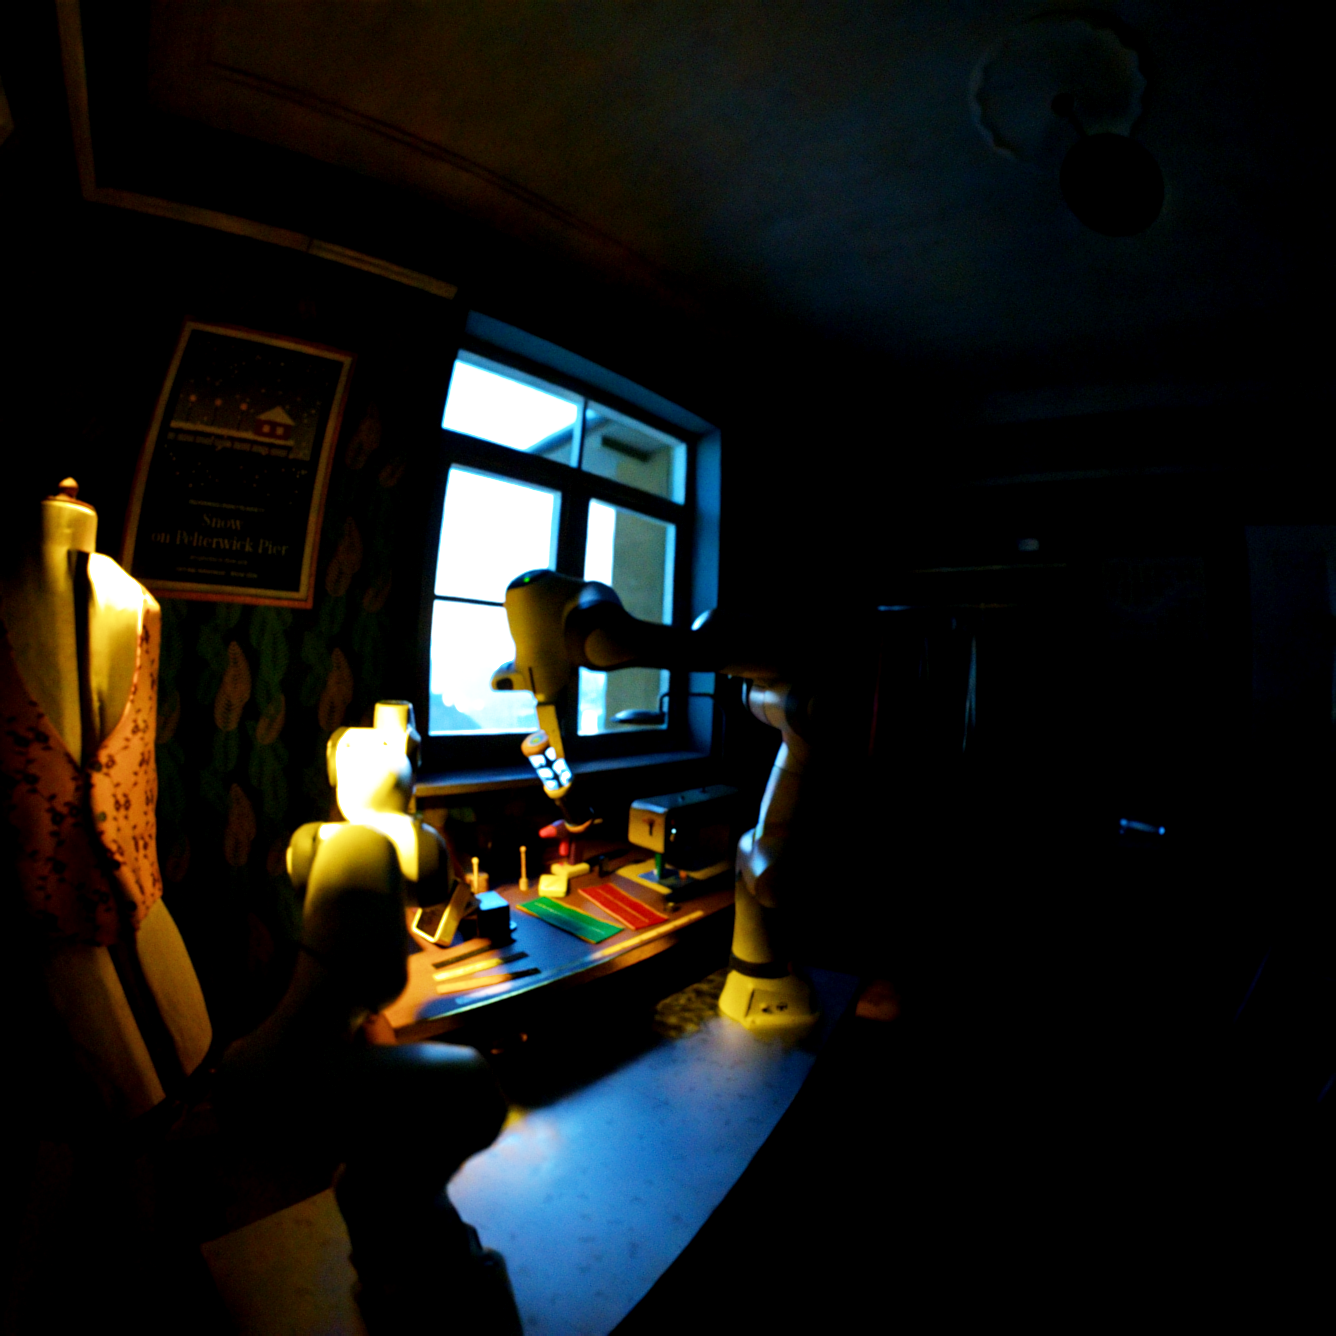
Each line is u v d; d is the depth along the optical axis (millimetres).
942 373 2149
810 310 1855
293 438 949
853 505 2959
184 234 634
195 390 752
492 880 1211
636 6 578
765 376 2347
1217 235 720
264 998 881
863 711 2365
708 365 2075
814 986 948
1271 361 1076
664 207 1328
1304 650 1150
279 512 948
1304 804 1092
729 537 2178
